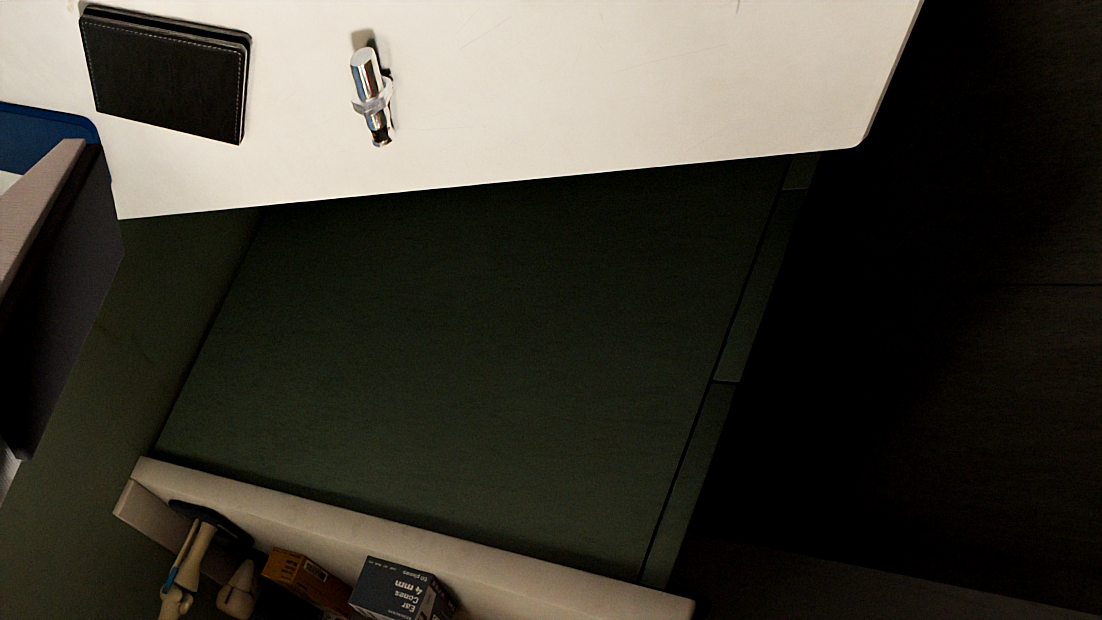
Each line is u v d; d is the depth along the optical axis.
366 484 0.712
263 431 0.823
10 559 0.799
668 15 0.246
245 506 0.782
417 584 0.648
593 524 0.571
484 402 0.670
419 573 0.651
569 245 0.680
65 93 0.438
